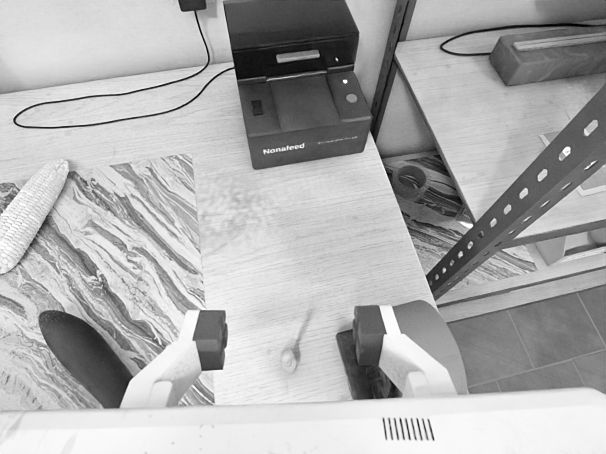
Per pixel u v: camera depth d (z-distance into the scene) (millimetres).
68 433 95
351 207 552
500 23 761
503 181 580
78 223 527
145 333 459
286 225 535
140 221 531
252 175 574
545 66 645
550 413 101
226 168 579
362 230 534
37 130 606
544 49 648
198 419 100
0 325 458
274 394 431
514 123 638
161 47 647
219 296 484
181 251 511
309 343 459
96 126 612
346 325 471
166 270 498
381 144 1051
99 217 532
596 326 1371
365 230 534
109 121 614
